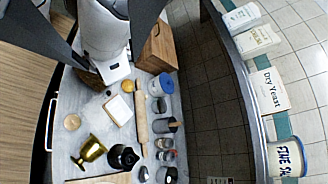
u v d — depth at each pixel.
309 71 0.329
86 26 0.104
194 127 0.711
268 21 0.480
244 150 0.486
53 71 0.451
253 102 0.312
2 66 0.266
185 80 0.825
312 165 0.256
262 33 0.381
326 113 0.258
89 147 0.312
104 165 0.387
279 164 0.250
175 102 0.818
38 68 0.395
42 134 0.669
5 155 0.220
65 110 0.341
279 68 0.433
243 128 0.516
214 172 0.558
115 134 0.468
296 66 0.375
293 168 0.217
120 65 0.225
